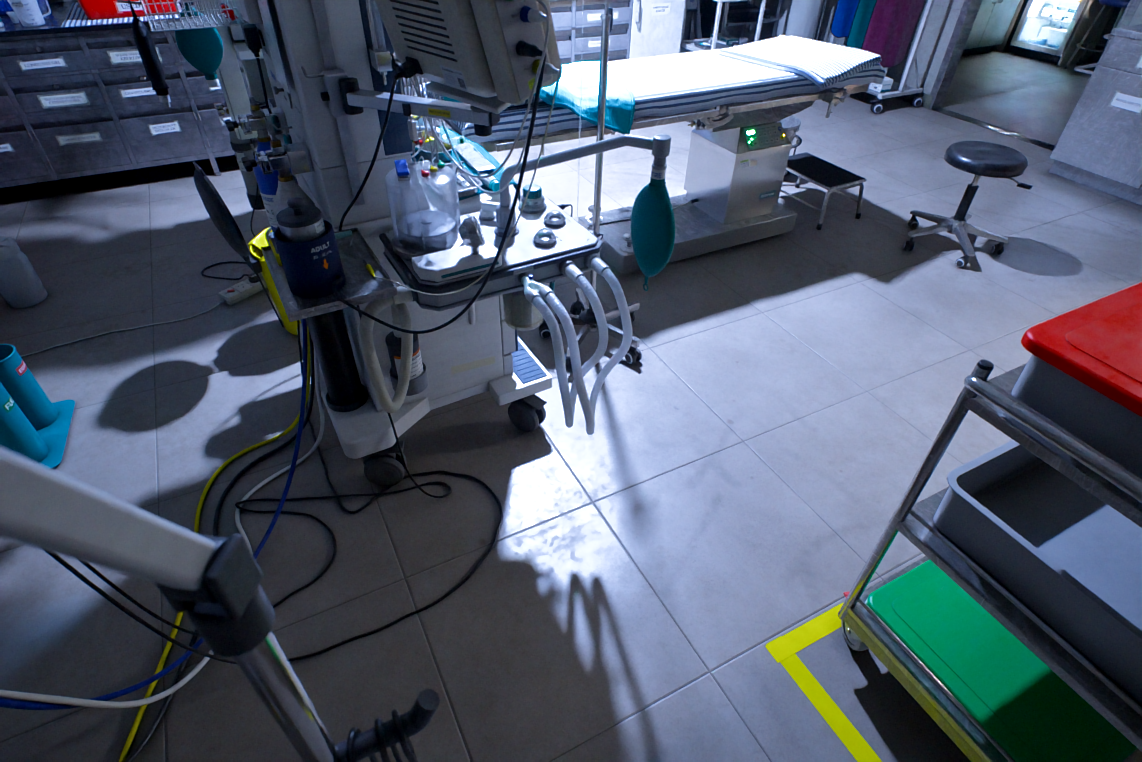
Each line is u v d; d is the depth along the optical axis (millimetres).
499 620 1664
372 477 1963
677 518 1931
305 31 1260
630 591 1737
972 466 1242
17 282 2659
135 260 3055
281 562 1786
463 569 1780
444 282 1374
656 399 2350
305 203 1536
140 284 2890
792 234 3400
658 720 1480
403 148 1489
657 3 4504
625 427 2233
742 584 1760
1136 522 896
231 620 380
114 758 1396
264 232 2483
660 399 2351
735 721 1481
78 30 3162
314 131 1373
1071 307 2894
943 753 1437
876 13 4806
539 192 1626
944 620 1457
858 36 5042
